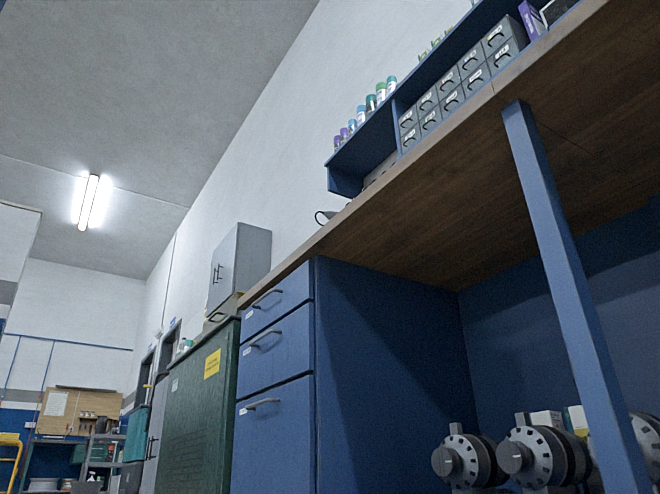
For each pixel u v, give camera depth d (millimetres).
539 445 894
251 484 1365
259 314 1627
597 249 1260
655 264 1122
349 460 1164
